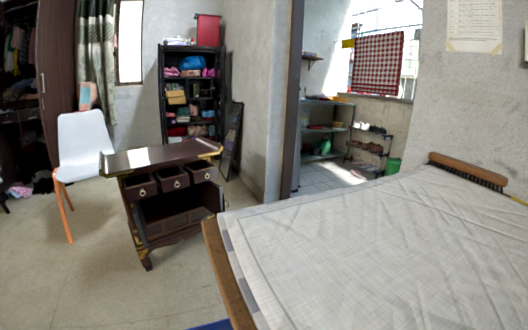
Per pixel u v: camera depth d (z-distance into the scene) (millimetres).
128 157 879
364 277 130
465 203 228
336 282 127
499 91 289
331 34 2565
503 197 238
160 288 831
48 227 1019
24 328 362
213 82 2345
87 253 922
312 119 2908
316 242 169
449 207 220
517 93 252
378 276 130
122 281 815
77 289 684
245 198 1758
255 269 138
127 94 2229
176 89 2268
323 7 2365
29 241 835
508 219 178
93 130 1256
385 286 120
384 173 2321
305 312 105
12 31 956
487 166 338
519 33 209
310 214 211
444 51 390
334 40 2619
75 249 921
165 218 950
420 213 210
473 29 304
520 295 77
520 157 264
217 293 857
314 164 2668
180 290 842
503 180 264
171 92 2171
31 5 996
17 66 1241
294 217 205
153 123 2508
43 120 1228
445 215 203
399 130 2146
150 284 841
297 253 156
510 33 228
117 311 654
